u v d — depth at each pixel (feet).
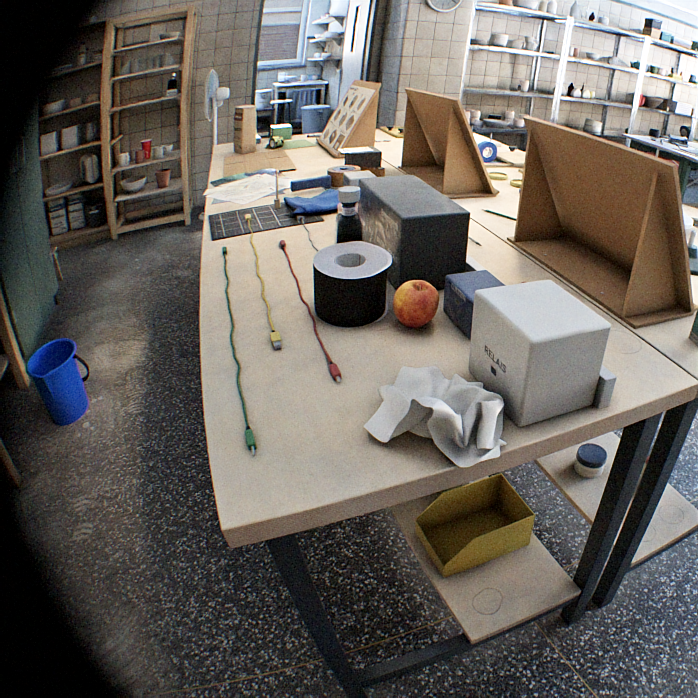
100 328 6.075
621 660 3.606
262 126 19.442
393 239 2.876
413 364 2.386
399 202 2.936
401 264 2.845
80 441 4.116
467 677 3.298
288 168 5.286
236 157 5.737
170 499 3.997
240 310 2.542
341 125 6.292
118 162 9.025
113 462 4.086
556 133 3.274
